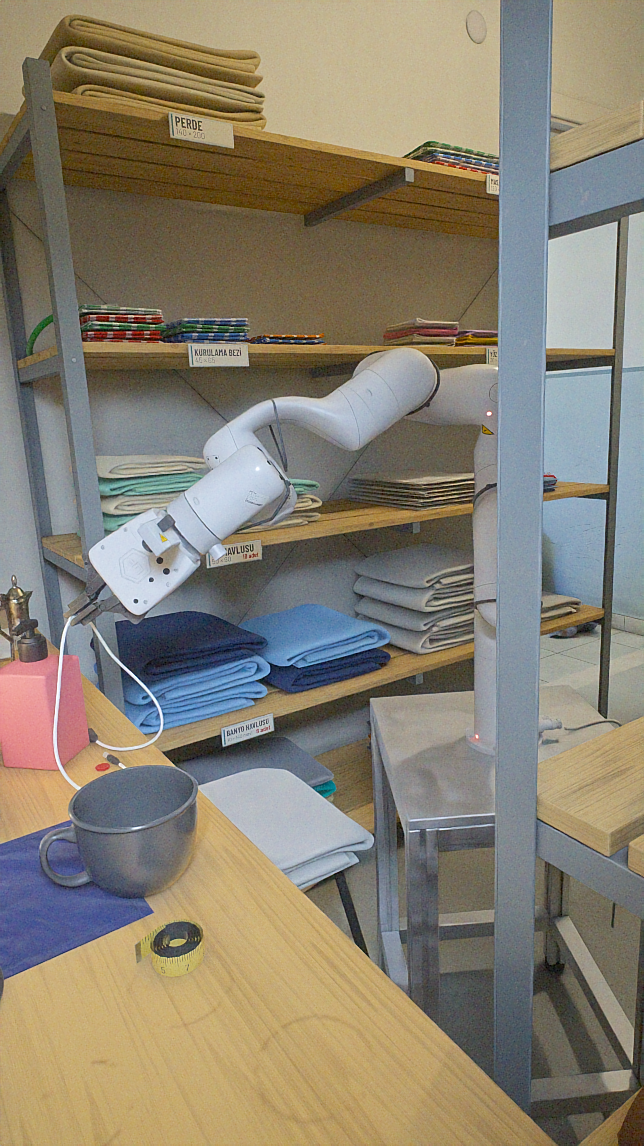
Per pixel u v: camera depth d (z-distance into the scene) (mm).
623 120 359
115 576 858
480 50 2210
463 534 2502
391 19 2022
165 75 1331
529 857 494
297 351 1523
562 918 1479
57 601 1753
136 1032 504
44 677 861
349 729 2356
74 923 615
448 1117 433
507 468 454
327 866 1149
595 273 3541
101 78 1282
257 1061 477
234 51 1403
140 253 1744
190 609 1970
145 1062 480
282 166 1559
